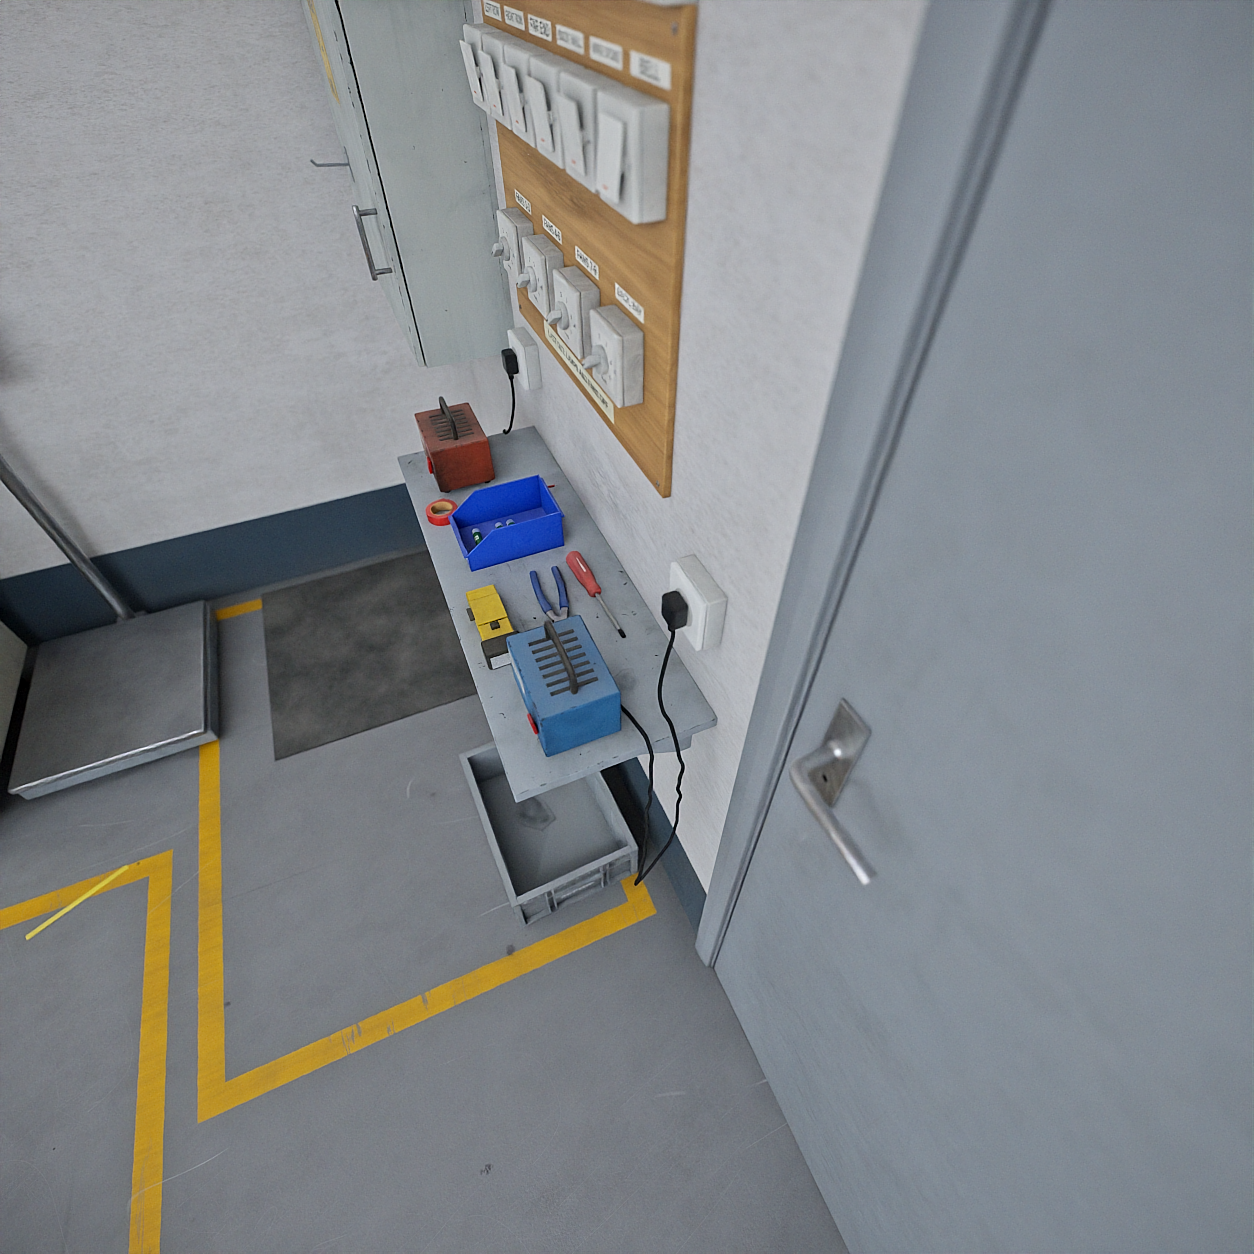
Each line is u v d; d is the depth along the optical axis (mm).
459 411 1282
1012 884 470
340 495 2121
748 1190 1189
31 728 1738
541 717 803
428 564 2302
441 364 1321
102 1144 1235
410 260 1171
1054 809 414
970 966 548
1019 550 380
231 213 1523
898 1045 715
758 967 1113
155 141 1391
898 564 479
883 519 480
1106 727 362
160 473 1853
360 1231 1154
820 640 607
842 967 790
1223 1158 376
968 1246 706
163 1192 1189
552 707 813
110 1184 1197
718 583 781
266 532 2106
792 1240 1144
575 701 819
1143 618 325
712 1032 1354
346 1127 1251
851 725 597
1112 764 366
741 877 1043
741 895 1079
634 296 727
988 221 337
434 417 1268
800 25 409
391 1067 1315
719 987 1410
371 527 2249
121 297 1548
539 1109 1269
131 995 1403
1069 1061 471
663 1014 1376
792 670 652
